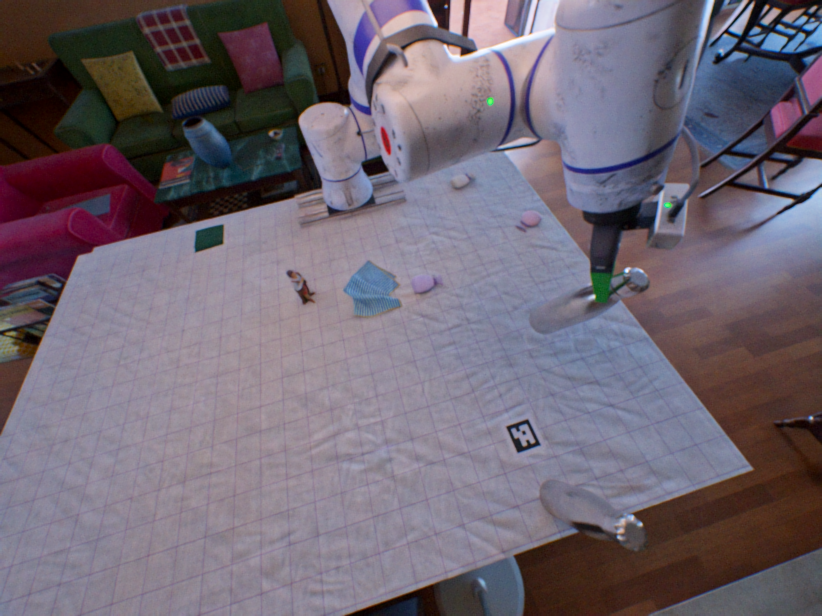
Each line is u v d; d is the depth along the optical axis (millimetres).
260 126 2289
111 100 2212
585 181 281
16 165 1741
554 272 853
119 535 607
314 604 529
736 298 1562
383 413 689
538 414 661
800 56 2416
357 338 795
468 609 1010
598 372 697
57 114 2545
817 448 1197
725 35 3093
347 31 287
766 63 2733
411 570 542
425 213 1022
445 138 274
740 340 1447
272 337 818
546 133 289
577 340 742
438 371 730
